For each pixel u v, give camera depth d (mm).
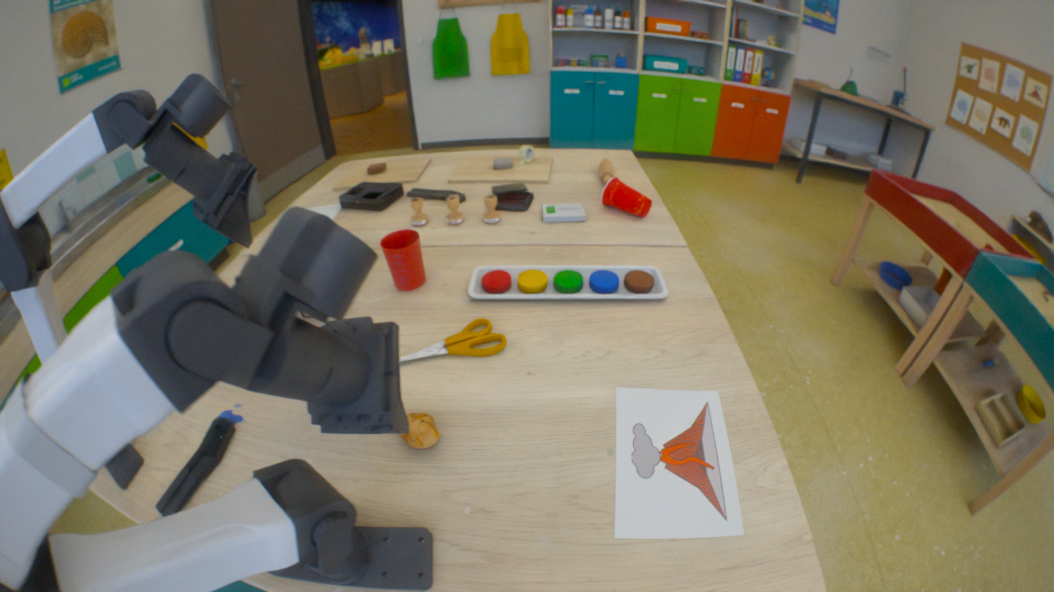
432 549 336
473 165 1189
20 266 151
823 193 2723
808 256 1898
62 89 669
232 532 176
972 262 790
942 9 1600
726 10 2232
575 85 2692
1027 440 596
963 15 1382
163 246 1380
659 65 2617
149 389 114
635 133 2925
